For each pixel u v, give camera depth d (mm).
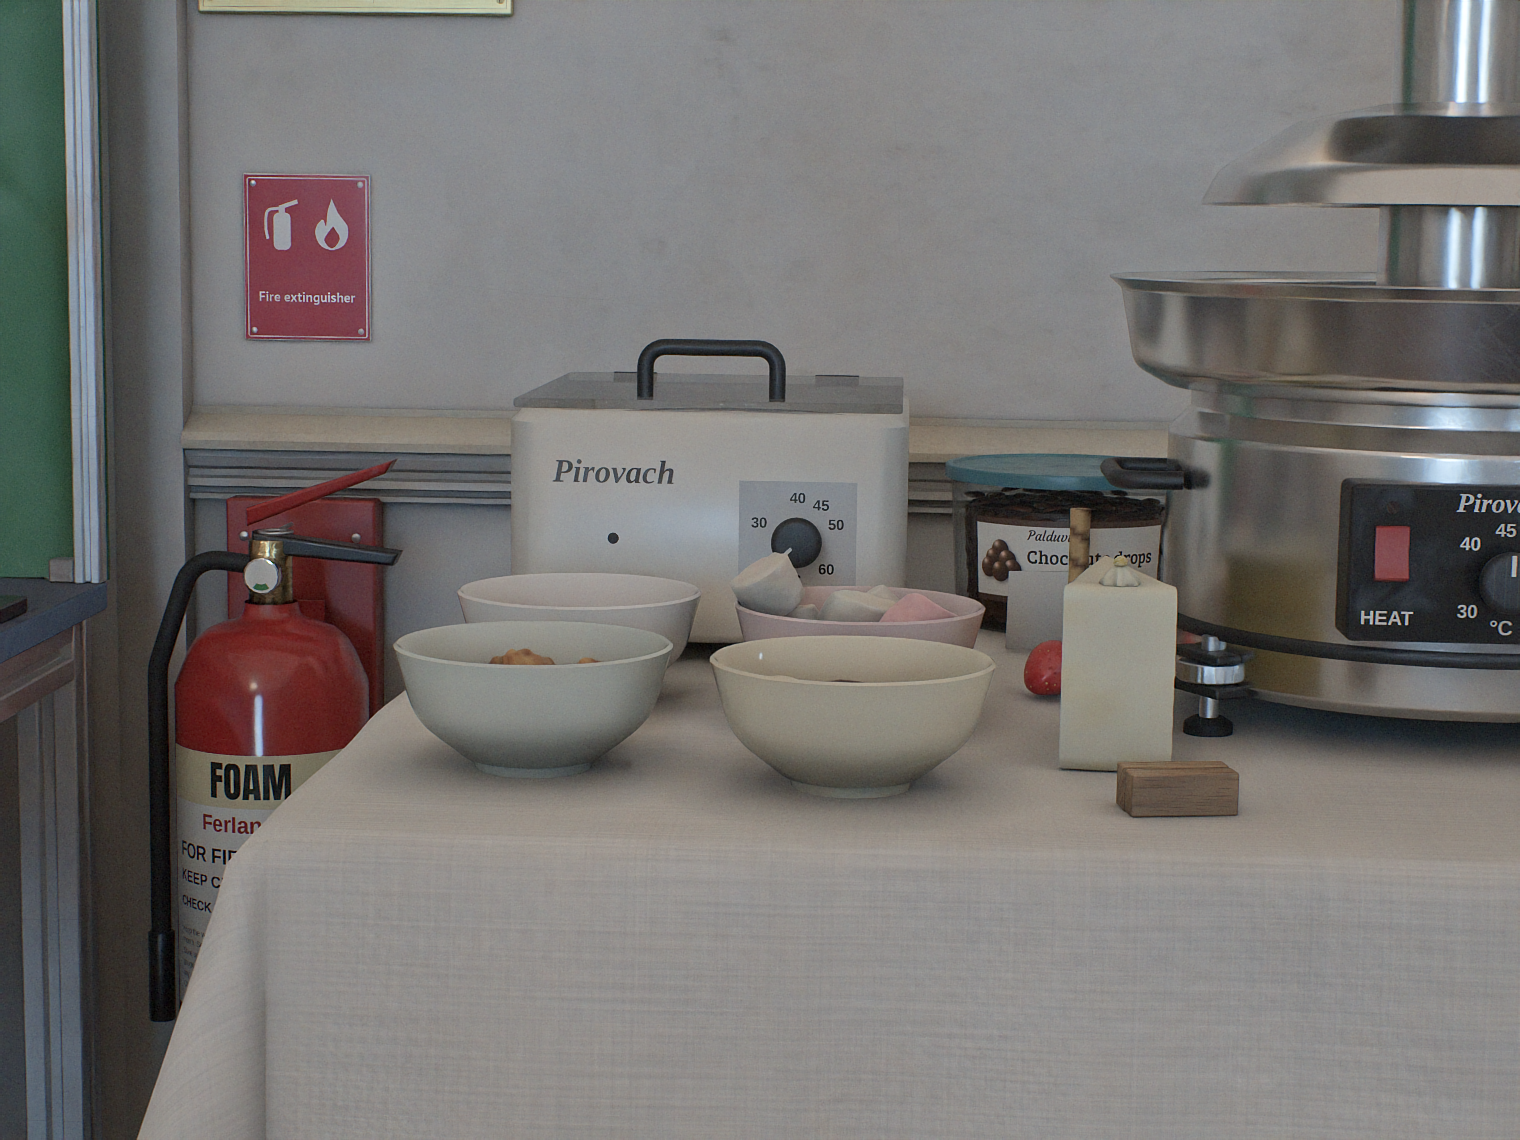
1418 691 1301
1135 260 2047
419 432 2070
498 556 2108
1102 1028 1112
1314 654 1322
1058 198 2044
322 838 1134
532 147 2063
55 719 1957
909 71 2038
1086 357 2059
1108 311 2053
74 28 1929
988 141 2042
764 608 1383
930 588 2091
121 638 2116
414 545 2111
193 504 2115
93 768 2005
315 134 2072
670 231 2065
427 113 2064
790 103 2047
